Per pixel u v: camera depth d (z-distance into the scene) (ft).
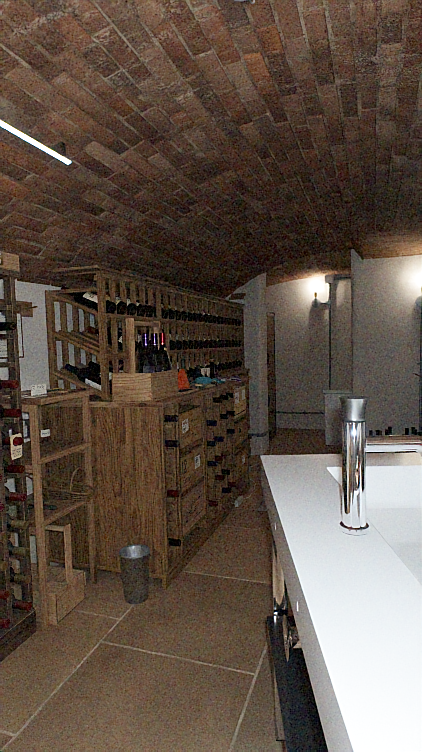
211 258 11.056
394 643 1.584
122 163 5.887
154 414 6.837
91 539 7.207
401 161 6.795
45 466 7.551
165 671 5.284
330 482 3.393
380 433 13.652
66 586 6.418
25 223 6.092
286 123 5.731
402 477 3.780
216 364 12.570
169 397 7.410
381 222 10.453
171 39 4.015
